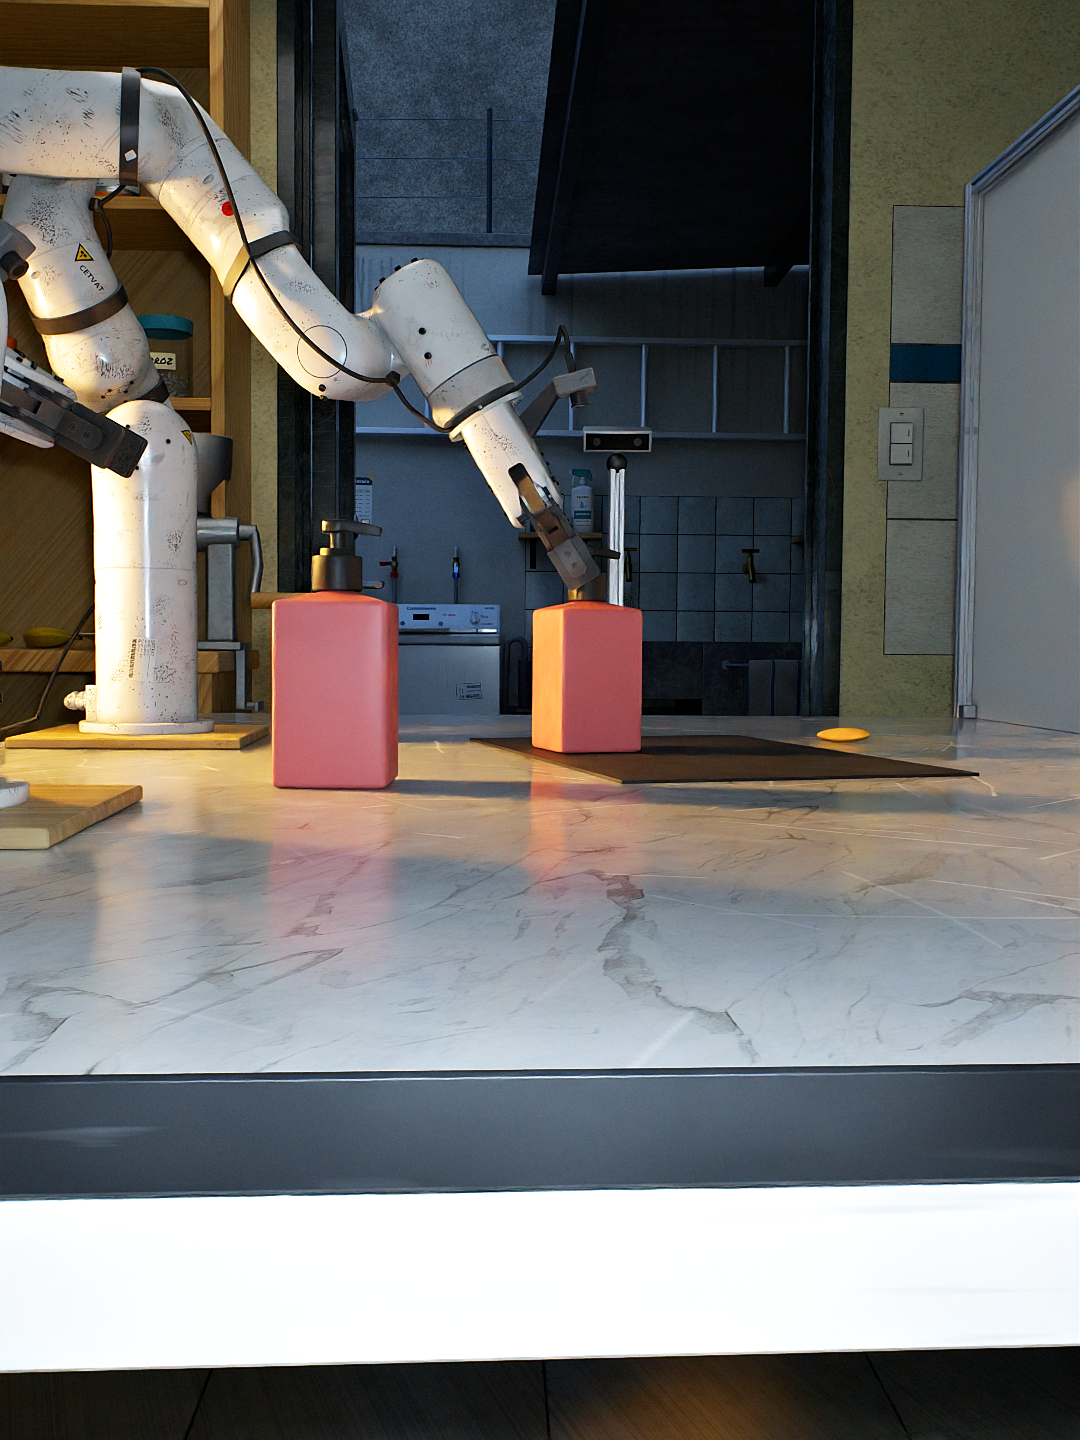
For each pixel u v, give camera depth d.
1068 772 1.134
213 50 2.012
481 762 1.180
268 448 2.275
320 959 0.450
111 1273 0.343
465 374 1.232
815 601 2.384
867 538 2.322
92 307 1.304
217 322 2.033
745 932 0.498
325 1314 0.347
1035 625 1.751
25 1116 0.330
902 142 2.289
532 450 1.228
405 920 0.514
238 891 0.570
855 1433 1.595
